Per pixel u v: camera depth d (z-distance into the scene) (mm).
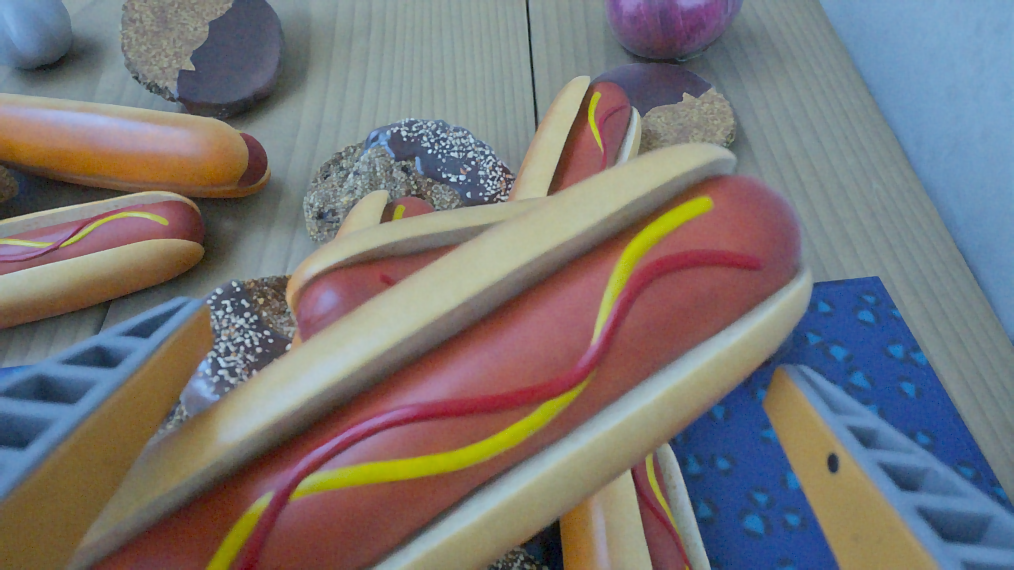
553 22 401
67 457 78
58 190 319
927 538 79
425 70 374
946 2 327
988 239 302
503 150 334
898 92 366
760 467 231
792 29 395
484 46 387
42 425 82
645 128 318
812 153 331
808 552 214
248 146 287
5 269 257
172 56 332
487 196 276
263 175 299
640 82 338
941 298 278
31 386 89
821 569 211
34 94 364
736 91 361
